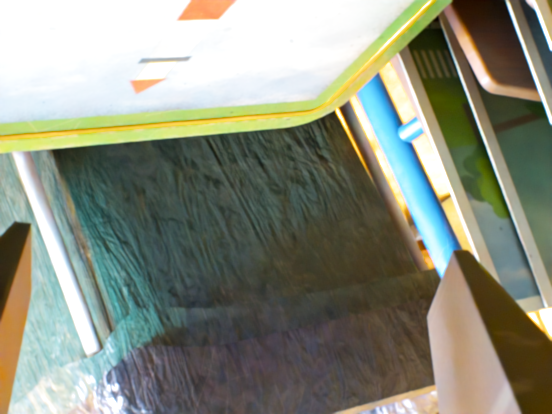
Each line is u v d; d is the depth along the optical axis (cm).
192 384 95.2
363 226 118.9
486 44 34.2
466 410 11.5
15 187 110.8
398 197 336.9
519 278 34.3
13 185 111.1
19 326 11.6
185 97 28.3
